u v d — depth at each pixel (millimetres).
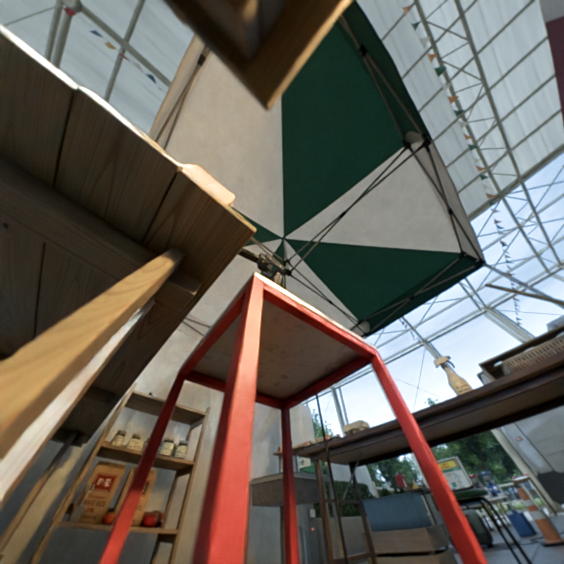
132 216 311
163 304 362
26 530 839
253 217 2213
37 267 361
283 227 2587
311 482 1338
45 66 198
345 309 2694
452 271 2073
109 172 271
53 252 343
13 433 90
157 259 269
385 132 1458
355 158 1640
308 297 2781
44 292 398
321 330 407
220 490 114
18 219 257
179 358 2069
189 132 1434
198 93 1285
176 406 1381
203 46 1045
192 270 377
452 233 1950
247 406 165
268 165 1812
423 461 297
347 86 1300
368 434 1007
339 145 1588
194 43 970
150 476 1099
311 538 1778
